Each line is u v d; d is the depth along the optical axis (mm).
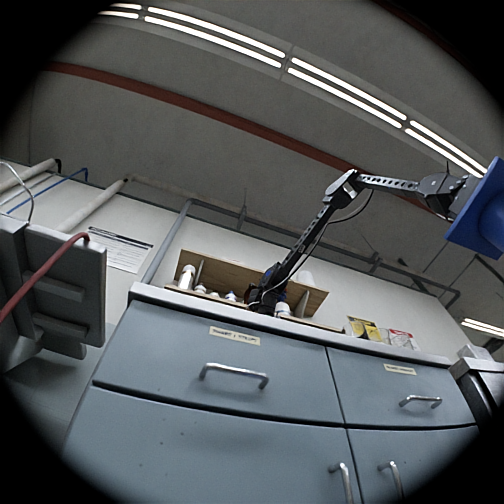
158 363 409
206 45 1784
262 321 561
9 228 449
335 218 2982
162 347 435
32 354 734
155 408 349
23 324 595
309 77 1914
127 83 1918
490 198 407
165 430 330
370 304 2002
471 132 2411
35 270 527
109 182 2680
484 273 3522
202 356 451
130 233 1611
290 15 1898
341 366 552
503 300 3892
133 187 2723
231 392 415
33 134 2333
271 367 486
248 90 2238
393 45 2004
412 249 3248
